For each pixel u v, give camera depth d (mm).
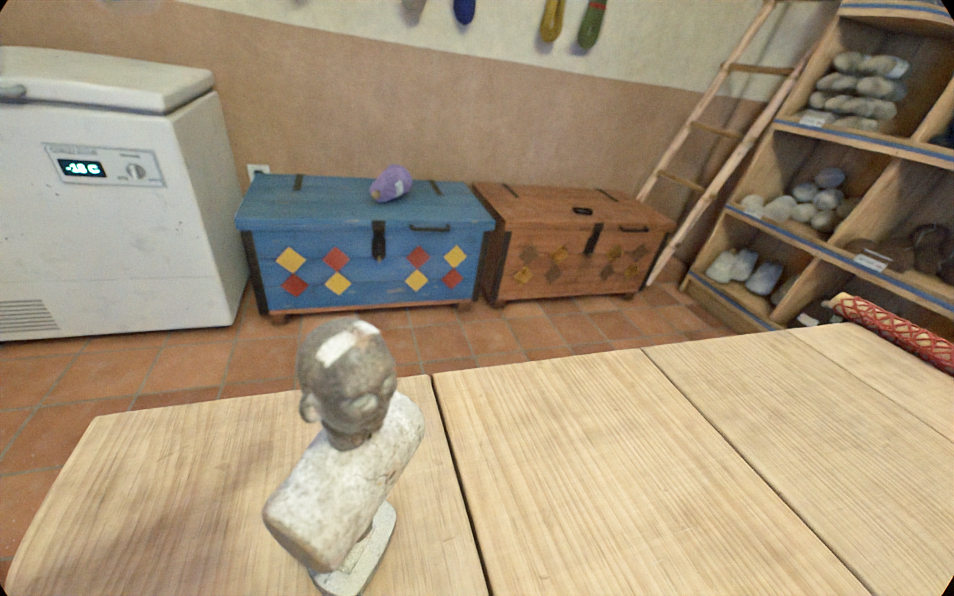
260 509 197
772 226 1689
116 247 1126
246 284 1672
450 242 1487
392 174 1450
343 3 1415
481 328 1657
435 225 1416
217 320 1360
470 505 215
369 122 1676
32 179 980
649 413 292
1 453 960
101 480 199
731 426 294
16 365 1174
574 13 1664
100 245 1111
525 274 1698
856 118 1522
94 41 1291
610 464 249
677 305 2080
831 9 1769
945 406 354
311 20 1417
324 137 1657
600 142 2074
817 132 1520
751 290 2017
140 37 1317
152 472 205
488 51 1649
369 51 1523
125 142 988
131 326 1281
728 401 316
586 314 1872
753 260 2040
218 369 1266
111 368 1211
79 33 1270
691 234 2516
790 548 222
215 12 1333
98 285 1174
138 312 1259
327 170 1742
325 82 1541
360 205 1416
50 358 1212
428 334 1571
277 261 1317
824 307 1613
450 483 223
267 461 218
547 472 238
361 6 1435
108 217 1075
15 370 1159
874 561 223
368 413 115
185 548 179
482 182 2007
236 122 1532
